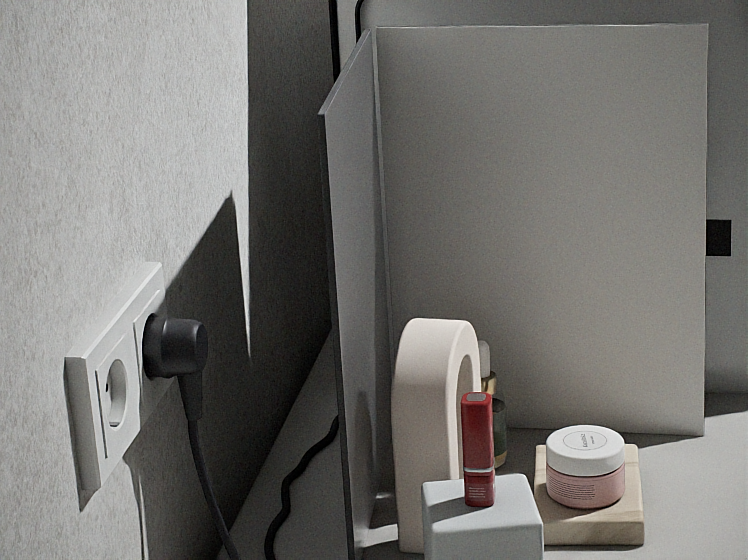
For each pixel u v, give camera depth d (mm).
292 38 1489
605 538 1179
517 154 1285
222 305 1269
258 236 1375
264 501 1272
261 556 1196
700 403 1323
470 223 1312
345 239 1129
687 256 1284
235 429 1308
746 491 1244
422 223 1321
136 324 1030
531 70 1260
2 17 858
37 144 905
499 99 1273
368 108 1251
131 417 1022
